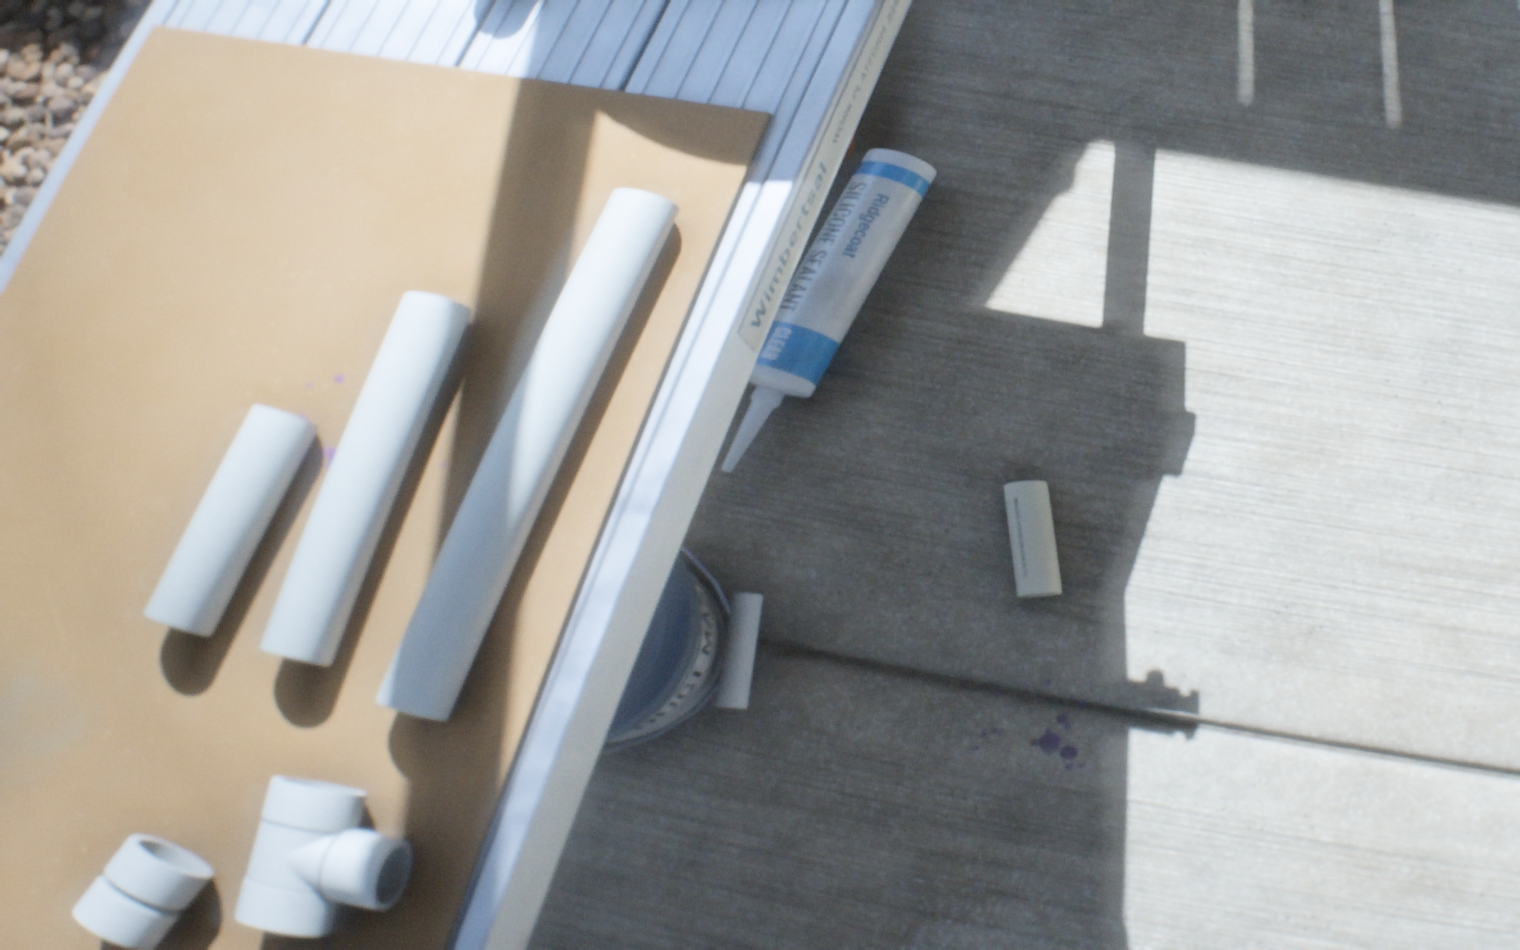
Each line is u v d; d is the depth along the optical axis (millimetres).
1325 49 1327
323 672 632
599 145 735
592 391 673
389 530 659
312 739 620
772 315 749
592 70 758
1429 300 1231
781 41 762
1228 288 1239
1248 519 1162
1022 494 1148
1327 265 1245
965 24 1346
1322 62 1322
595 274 680
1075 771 1086
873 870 1058
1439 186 1271
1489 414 1190
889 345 1227
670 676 966
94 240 722
